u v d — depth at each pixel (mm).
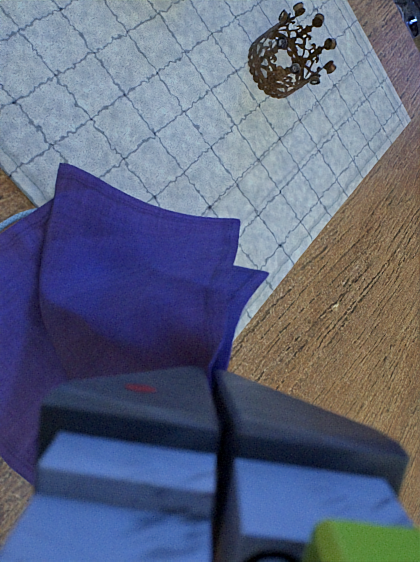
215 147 295
